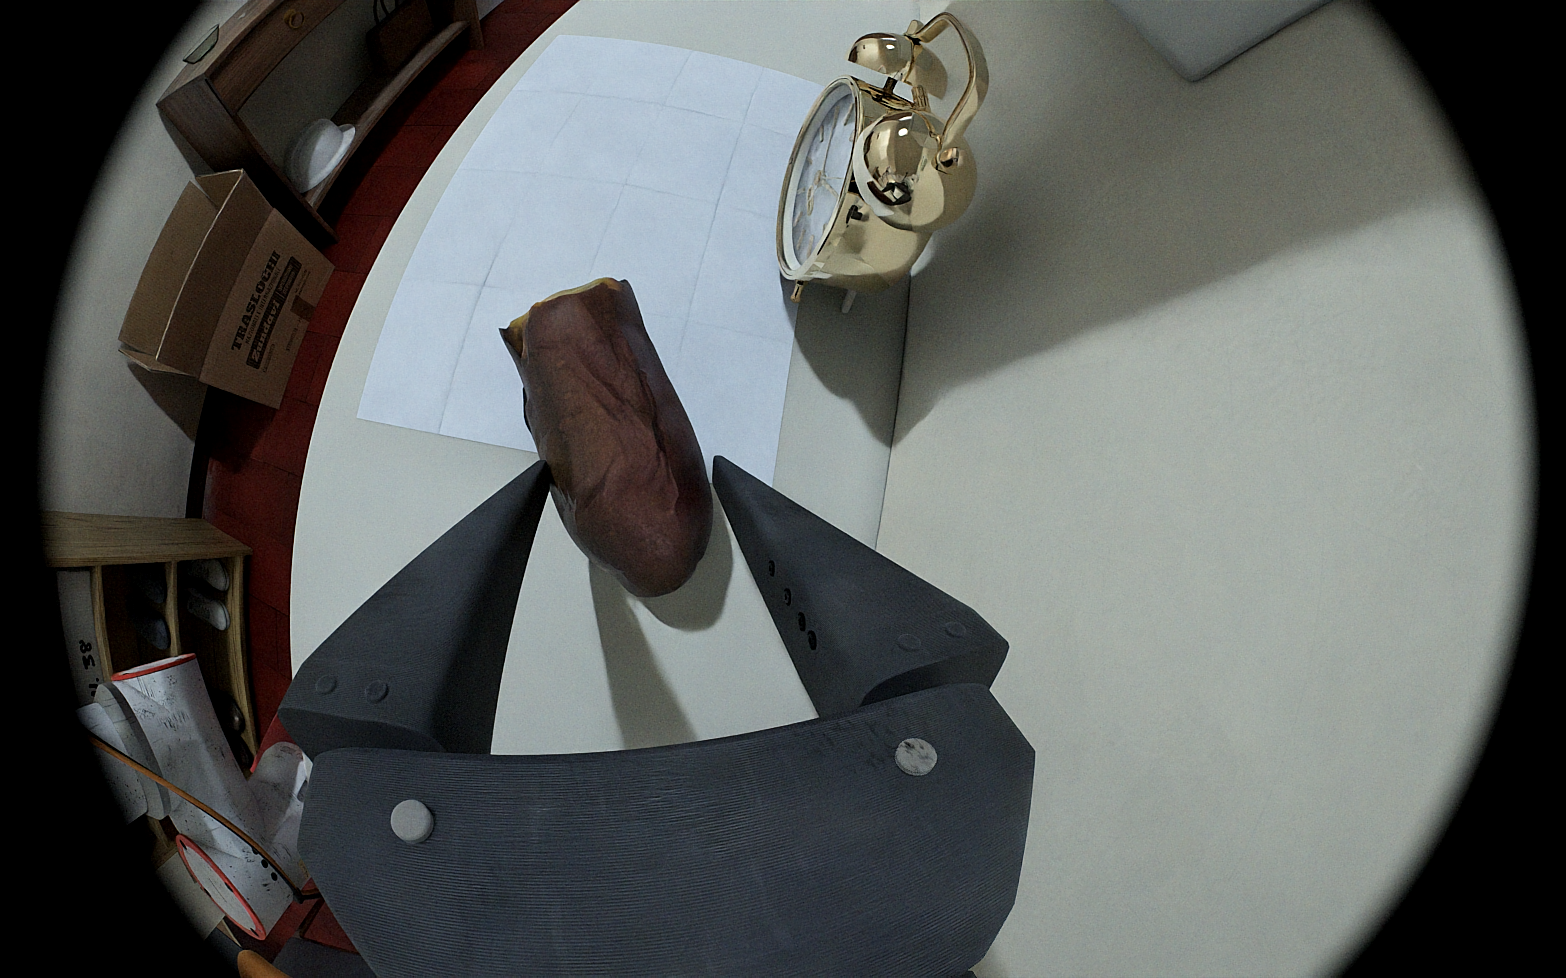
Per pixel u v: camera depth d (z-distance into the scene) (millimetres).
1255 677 54
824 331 248
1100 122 118
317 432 152
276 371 634
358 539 158
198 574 427
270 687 568
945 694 60
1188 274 88
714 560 217
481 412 187
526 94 200
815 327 246
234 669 481
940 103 268
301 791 171
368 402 165
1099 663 99
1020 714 120
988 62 202
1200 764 58
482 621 74
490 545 93
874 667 71
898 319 265
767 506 134
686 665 207
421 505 173
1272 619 55
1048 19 138
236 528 586
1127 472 107
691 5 247
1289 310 57
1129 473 106
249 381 535
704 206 232
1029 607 132
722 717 209
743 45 257
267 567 628
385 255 170
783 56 267
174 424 377
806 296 247
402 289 173
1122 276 114
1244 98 52
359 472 161
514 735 174
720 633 214
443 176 182
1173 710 72
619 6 227
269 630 603
